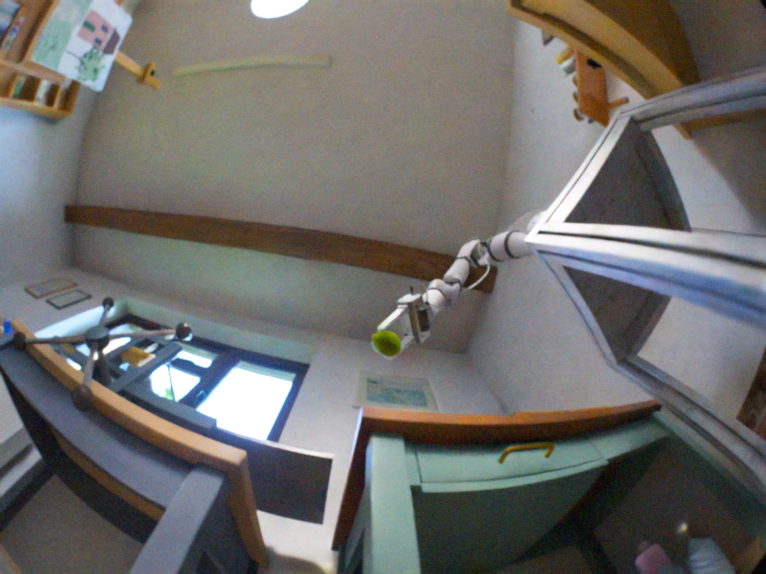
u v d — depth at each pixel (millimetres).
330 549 487
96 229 1786
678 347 399
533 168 1351
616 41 245
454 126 1659
